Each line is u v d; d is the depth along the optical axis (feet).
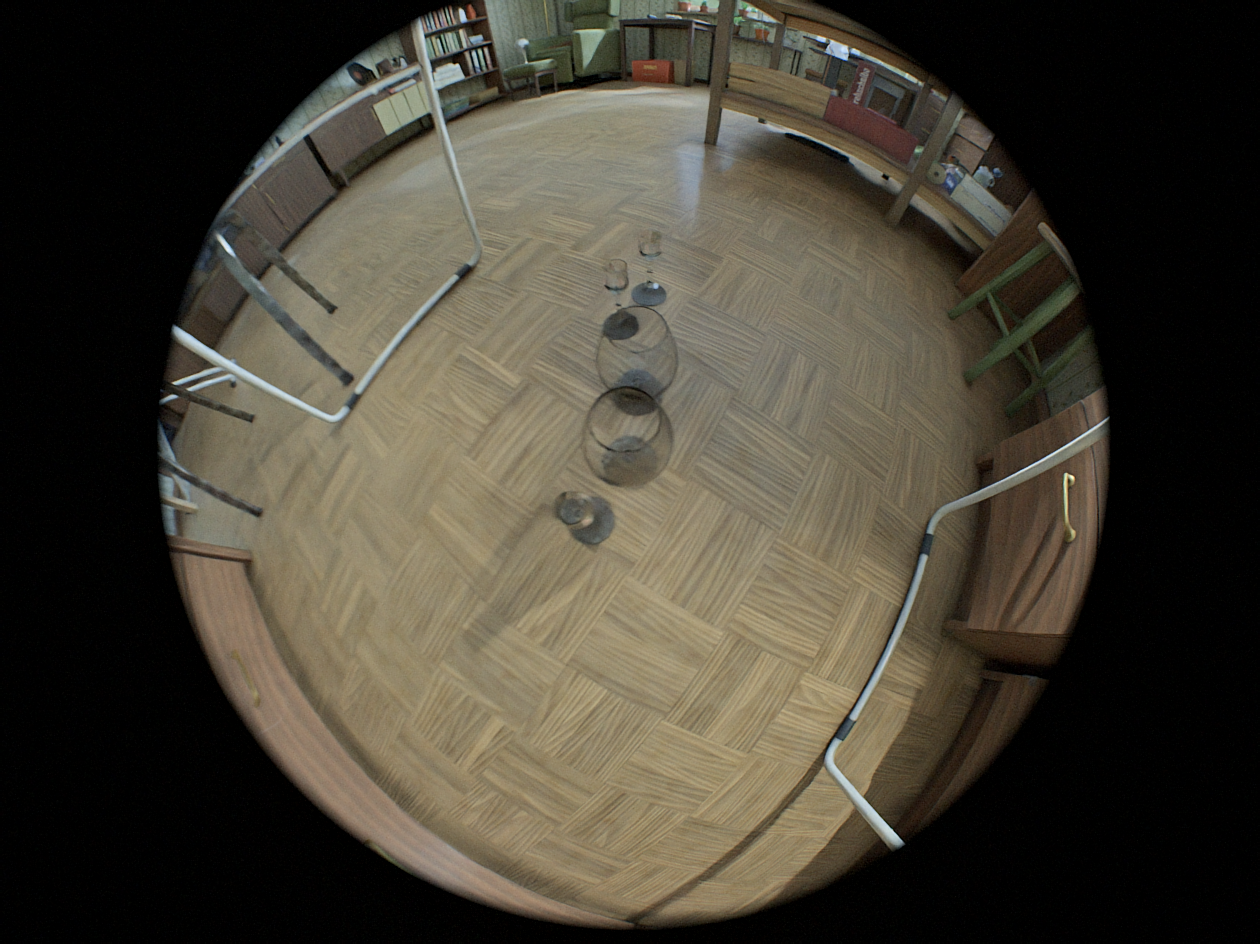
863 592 1.225
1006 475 1.015
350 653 1.109
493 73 4.456
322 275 2.345
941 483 1.381
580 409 1.568
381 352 1.771
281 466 1.502
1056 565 0.439
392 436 1.549
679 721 1.075
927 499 1.356
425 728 1.003
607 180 2.394
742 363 1.643
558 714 1.090
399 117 3.381
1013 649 0.603
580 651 1.199
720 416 1.542
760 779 0.916
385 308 1.931
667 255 1.946
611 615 1.254
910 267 2.079
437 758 0.937
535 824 0.816
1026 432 0.902
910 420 1.523
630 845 0.770
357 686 1.038
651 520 1.387
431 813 0.750
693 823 0.828
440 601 1.259
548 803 0.886
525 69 3.856
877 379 1.617
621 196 2.261
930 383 1.617
